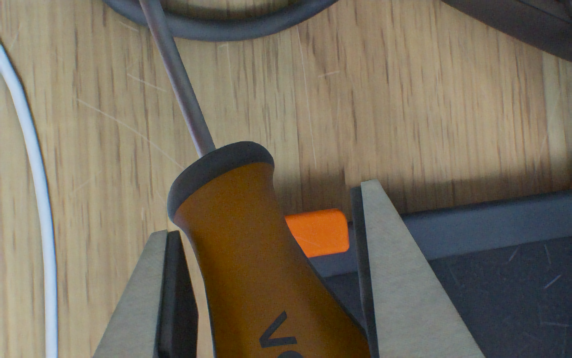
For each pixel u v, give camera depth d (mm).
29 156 460
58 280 464
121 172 478
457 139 549
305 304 248
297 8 510
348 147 524
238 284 251
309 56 519
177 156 489
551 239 548
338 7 527
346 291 500
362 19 531
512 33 557
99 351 233
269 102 509
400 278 230
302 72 517
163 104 488
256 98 506
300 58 517
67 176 469
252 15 508
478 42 557
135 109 483
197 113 267
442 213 524
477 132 554
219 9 502
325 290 253
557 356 544
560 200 552
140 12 480
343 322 250
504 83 562
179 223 262
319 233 494
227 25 496
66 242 467
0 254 455
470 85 554
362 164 526
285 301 248
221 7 502
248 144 259
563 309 547
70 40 473
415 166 538
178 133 490
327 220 496
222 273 254
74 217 469
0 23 462
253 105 505
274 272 251
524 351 536
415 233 517
